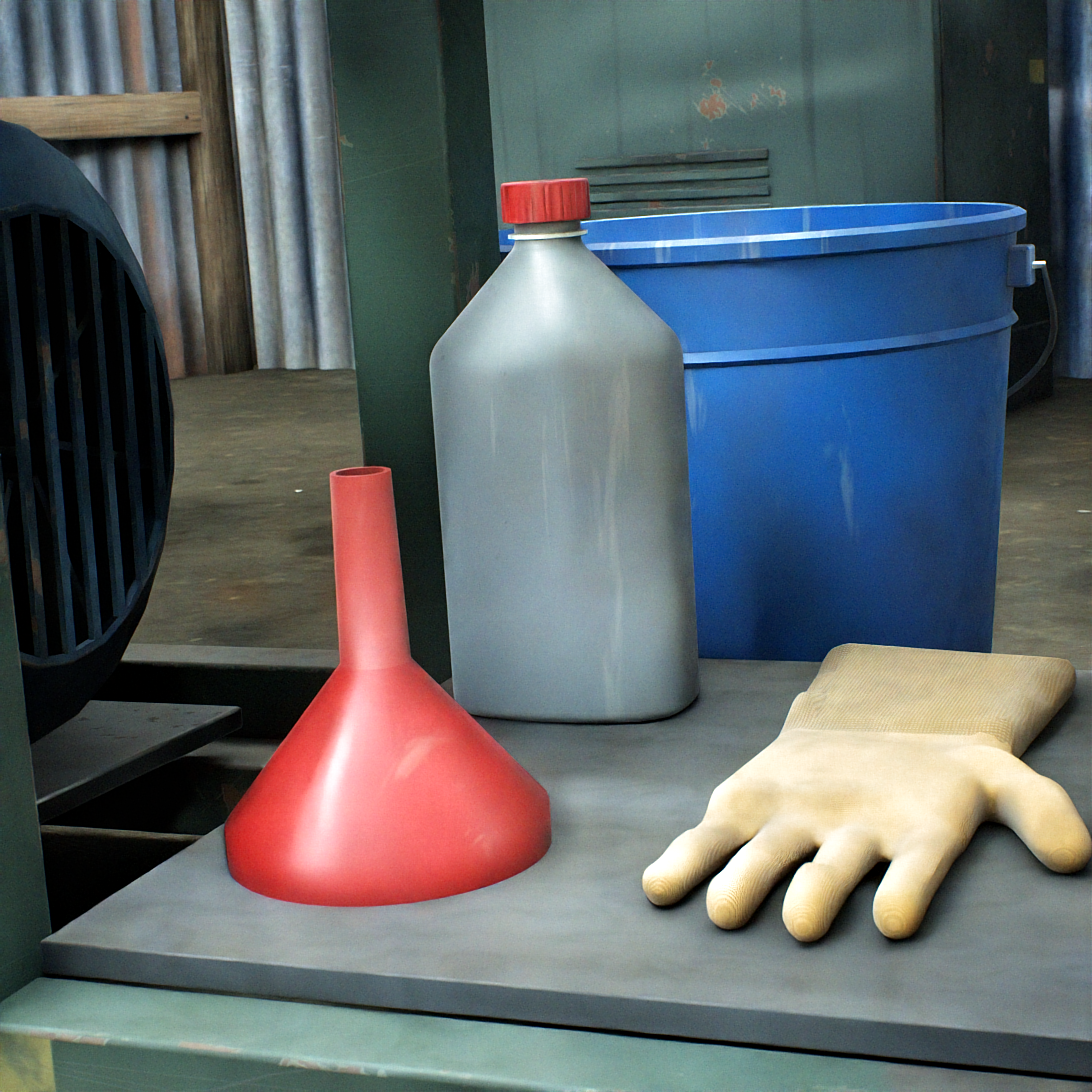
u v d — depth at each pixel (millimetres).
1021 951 655
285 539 2107
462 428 927
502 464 921
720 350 1073
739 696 966
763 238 1054
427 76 1018
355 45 1028
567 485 912
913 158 2465
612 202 2705
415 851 730
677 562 927
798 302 1067
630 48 2646
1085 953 650
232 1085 651
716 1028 632
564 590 923
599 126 2694
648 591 918
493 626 940
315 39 3586
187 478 2547
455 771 751
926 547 1131
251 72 3680
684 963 662
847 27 2479
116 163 3558
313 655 1147
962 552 1154
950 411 1122
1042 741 868
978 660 926
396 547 762
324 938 703
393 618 761
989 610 1204
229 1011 678
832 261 1065
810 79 2518
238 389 3472
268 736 1140
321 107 3608
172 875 774
